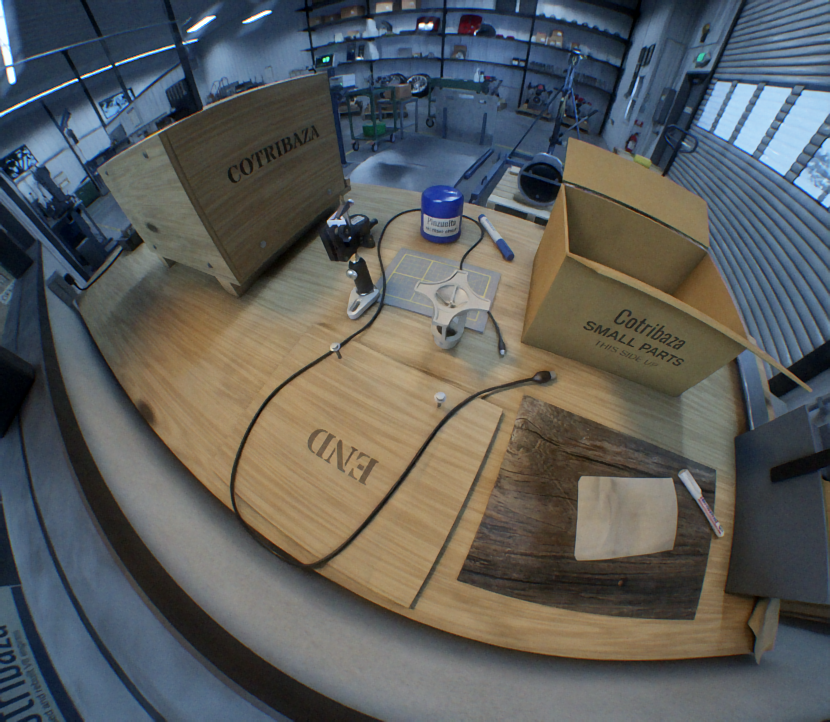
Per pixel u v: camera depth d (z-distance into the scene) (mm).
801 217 543
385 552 227
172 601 73
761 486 189
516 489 267
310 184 397
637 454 281
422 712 83
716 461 265
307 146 345
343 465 270
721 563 185
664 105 2166
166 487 206
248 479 254
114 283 455
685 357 256
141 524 120
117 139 3067
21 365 97
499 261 449
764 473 192
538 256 405
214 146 211
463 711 90
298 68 5969
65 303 378
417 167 2514
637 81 2542
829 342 417
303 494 252
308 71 6092
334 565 217
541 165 1700
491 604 206
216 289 415
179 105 2281
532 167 1746
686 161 1853
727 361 223
